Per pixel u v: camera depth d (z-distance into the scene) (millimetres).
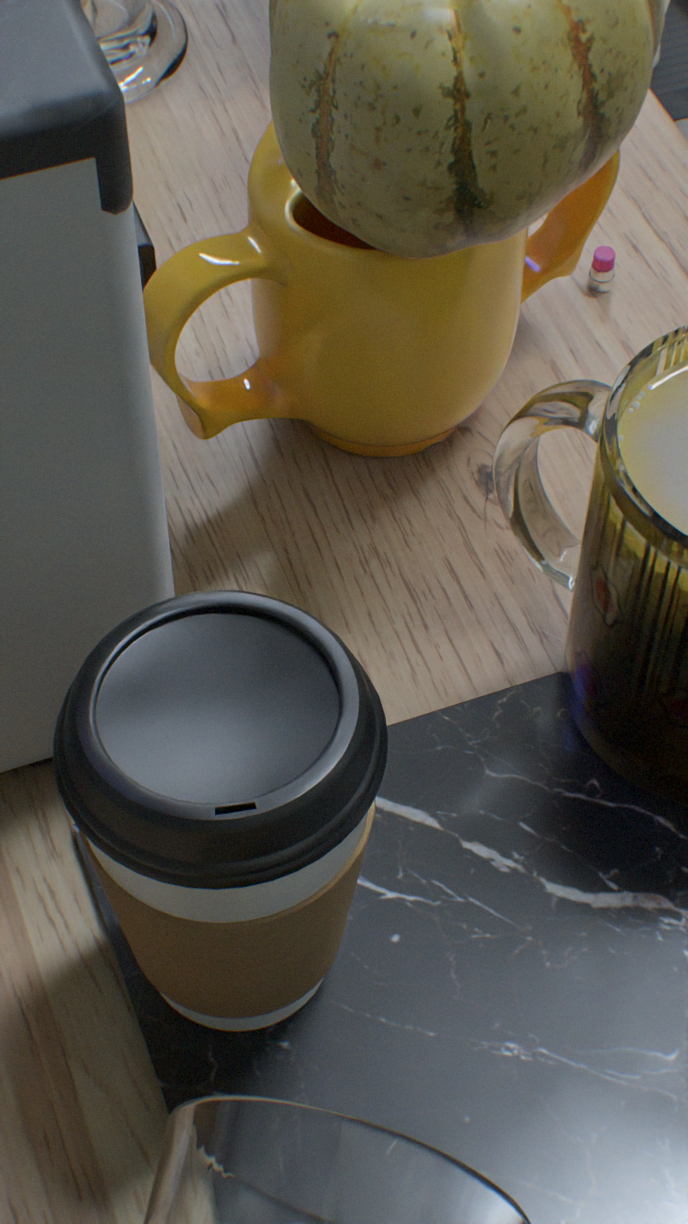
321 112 428
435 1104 435
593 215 553
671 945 459
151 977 428
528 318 589
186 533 538
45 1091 440
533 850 474
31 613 435
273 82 440
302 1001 441
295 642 382
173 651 380
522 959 456
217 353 579
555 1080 438
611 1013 448
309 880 376
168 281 488
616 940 459
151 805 355
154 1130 434
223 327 586
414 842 475
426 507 544
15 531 411
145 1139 433
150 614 384
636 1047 443
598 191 549
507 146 421
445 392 521
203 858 358
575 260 563
